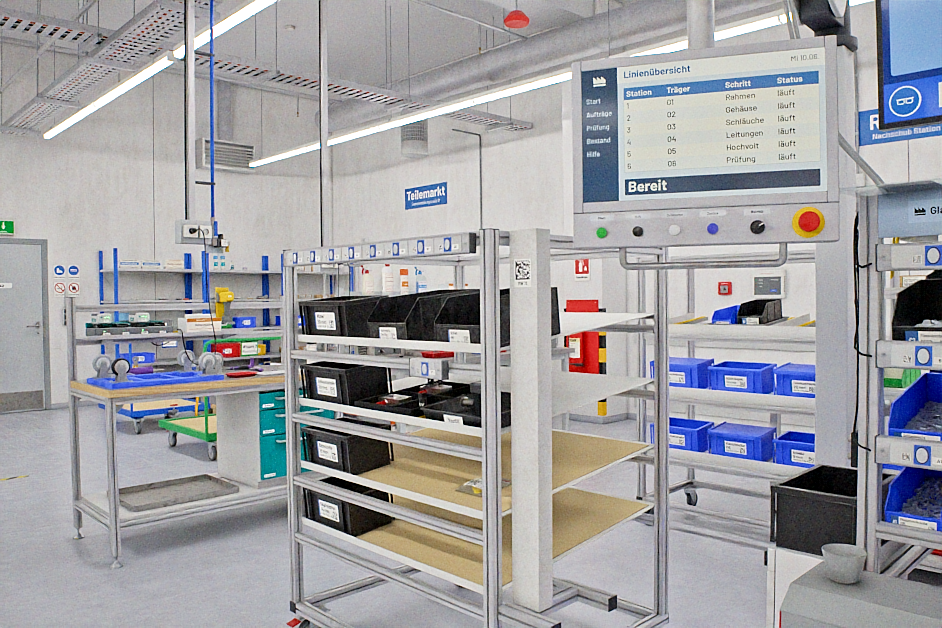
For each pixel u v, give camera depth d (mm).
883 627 1320
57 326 9235
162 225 10156
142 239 9968
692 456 4110
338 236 11974
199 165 10380
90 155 9485
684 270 7567
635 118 1549
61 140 9237
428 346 2295
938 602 1355
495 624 2077
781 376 3731
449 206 10072
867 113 6251
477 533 2119
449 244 2118
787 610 1435
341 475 2653
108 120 9633
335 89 7124
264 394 4281
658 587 2710
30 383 9019
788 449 3724
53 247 9193
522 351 2056
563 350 6226
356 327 2655
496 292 2067
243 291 11007
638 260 4295
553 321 2345
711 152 1499
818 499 1655
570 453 2700
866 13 6226
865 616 1352
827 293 2332
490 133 9488
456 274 3446
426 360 2217
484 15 8325
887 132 6141
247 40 8998
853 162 2335
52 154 9166
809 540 1682
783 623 1440
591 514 2678
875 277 1550
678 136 1520
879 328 1553
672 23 6611
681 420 4351
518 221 9182
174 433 6805
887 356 1512
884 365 1517
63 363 9287
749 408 3835
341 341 2632
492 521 2066
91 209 9505
